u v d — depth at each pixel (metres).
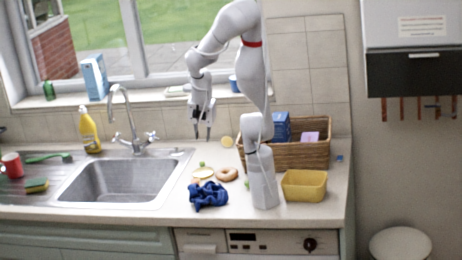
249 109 2.401
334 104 2.305
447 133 2.251
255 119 1.824
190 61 1.822
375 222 2.503
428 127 2.260
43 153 2.623
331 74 2.254
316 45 2.218
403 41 1.841
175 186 2.166
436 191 2.371
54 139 2.703
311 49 2.230
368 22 1.842
